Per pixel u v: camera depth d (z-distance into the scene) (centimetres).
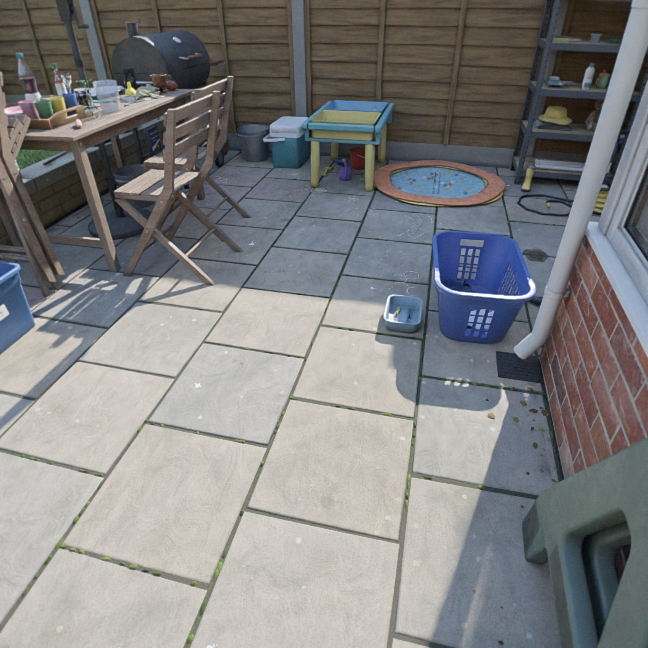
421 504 133.2
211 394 170.2
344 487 138.0
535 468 142.7
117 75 305.0
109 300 222.8
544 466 143.2
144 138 378.6
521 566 118.0
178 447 150.6
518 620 107.5
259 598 112.5
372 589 114.0
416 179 358.5
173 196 258.7
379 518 129.7
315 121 318.5
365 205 317.3
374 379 176.2
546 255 255.9
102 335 200.7
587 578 94.9
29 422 159.3
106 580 116.0
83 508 132.9
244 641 104.8
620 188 131.5
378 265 248.4
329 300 221.1
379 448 149.7
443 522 128.5
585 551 97.9
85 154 210.6
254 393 170.5
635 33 110.4
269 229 286.5
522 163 340.0
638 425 98.7
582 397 132.9
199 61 331.7
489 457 146.3
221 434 154.8
